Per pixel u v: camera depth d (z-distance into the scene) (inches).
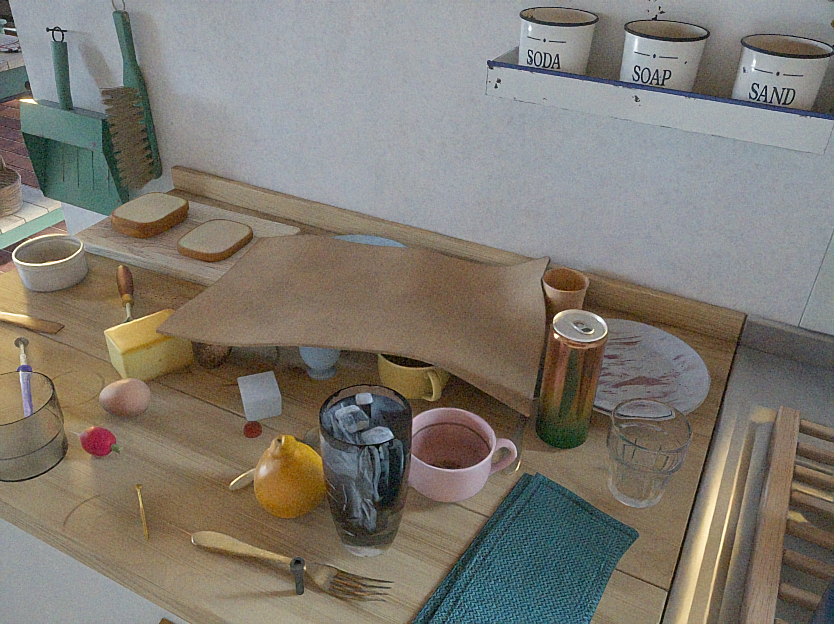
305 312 35.45
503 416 32.86
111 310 39.12
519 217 41.22
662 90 30.40
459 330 34.41
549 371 29.53
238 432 31.56
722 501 29.02
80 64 51.64
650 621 24.50
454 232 43.73
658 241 38.06
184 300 40.11
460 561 26.10
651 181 36.73
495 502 28.67
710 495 29.18
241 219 46.82
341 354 36.40
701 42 30.24
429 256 41.94
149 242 43.98
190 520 27.54
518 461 30.39
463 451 30.19
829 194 33.22
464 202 42.42
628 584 25.68
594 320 29.24
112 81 50.94
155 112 50.46
